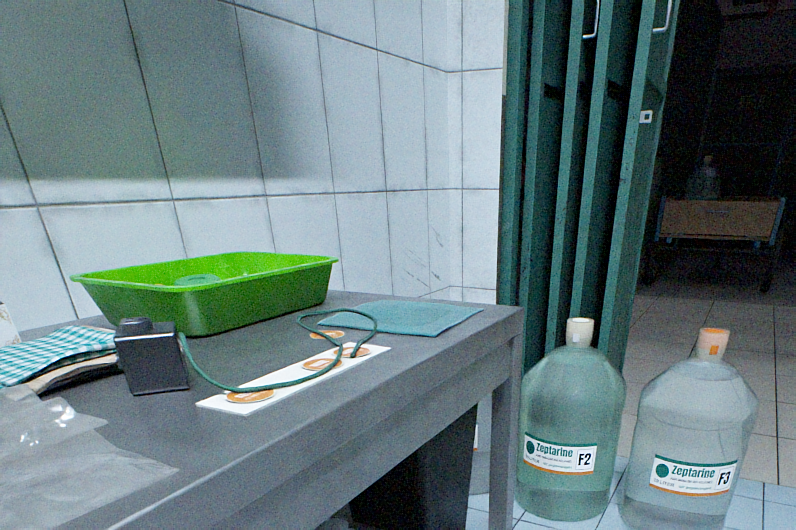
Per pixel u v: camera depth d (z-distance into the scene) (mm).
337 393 482
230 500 371
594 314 1845
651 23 1248
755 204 3747
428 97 1341
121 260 773
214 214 888
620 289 1719
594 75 1335
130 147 749
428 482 1125
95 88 696
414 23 1229
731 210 3819
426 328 673
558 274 1592
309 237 1089
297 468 425
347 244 1196
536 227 1623
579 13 1290
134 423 425
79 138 692
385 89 1192
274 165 973
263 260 859
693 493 1292
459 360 643
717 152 6455
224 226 910
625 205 1442
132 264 788
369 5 1092
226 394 471
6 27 605
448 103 1424
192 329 636
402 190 1332
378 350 594
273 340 638
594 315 1849
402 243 1383
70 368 487
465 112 1418
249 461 378
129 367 462
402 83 1240
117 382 509
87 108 693
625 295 1859
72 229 709
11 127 629
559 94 1548
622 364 2113
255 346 616
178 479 346
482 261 1584
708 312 3726
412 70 1261
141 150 763
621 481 1669
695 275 5102
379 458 543
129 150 749
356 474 512
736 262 5859
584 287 1602
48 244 688
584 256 1541
